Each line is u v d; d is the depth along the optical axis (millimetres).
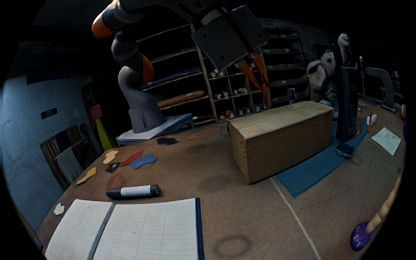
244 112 1987
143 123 730
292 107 221
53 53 1066
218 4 155
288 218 115
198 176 253
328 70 240
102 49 2216
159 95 2303
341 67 135
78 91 2127
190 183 238
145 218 160
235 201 173
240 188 195
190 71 1707
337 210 80
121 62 528
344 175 116
